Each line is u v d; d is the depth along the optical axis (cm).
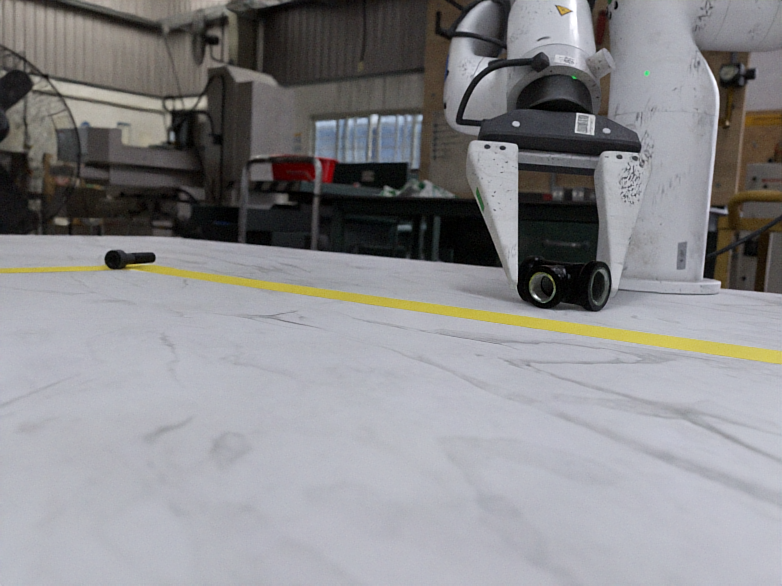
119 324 31.0
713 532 12.4
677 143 60.1
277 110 613.0
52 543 10.8
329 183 380.0
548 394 22.0
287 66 961.9
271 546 11.1
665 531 12.4
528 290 45.4
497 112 66.0
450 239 483.3
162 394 19.8
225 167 612.9
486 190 49.9
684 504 13.7
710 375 26.3
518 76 56.0
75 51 1012.7
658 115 60.2
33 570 10.0
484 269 80.0
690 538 12.1
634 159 51.3
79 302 37.2
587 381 24.2
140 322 31.8
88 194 643.0
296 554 10.9
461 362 26.4
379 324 34.8
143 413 17.9
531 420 19.0
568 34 56.6
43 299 37.7
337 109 890.8
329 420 18.1
